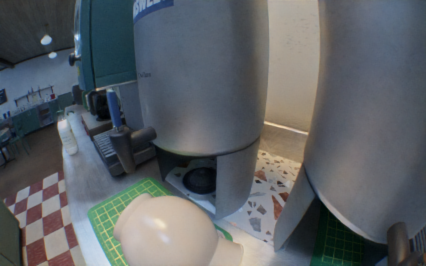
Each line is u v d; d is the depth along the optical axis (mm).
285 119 477
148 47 174
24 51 1944
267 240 232
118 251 206
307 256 180
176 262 120
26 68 2639
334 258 151
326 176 118
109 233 239
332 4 76
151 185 390
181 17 144
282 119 485
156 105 205
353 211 80
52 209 1026
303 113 427
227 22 148
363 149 76
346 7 60
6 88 2104
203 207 328
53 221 897
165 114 203
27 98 2984
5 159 1450
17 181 1186
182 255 126
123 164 201
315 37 316
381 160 59
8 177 1167
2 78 1842
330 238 195
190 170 449
